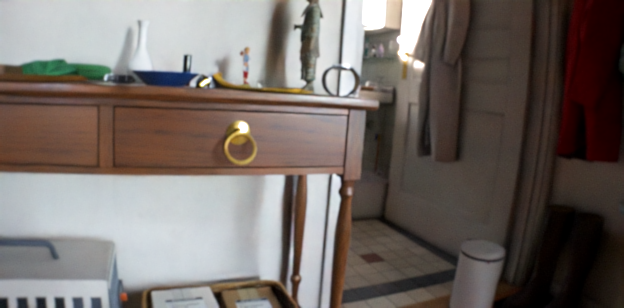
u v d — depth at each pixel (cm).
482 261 129.5
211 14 91.9
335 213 111.5
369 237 217.6
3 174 76.4
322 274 114.0
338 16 105.1
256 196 103.1
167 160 63.8
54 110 55.1
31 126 53.8
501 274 167.4
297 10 100.3
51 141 55.5
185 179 95.1
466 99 188.8
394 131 243.5
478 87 181.5
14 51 74.2
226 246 101.6
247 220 103.0
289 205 107.2
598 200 132.3
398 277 168.7
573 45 129.4
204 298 87.3
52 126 55.3
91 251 75.5
